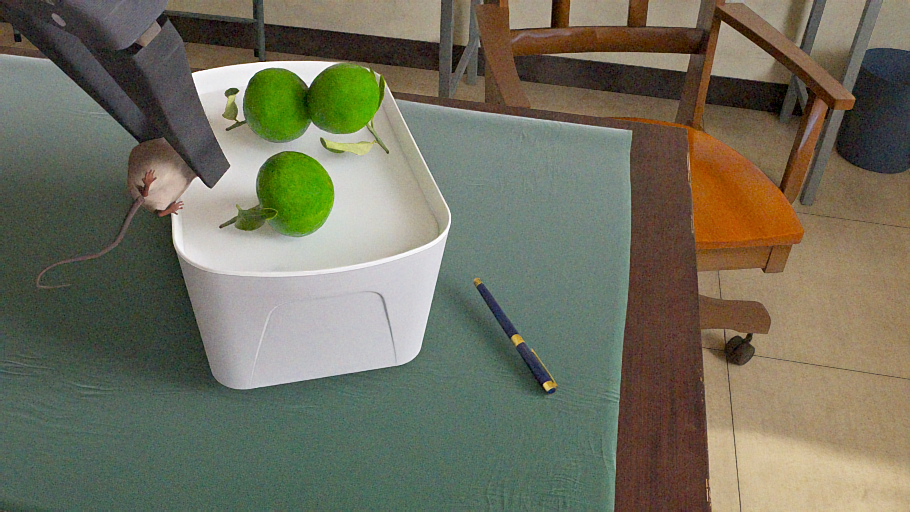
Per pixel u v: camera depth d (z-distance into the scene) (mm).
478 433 606
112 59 313
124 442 586
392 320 598
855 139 2387
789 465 1531
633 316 717
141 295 713
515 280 749
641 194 873
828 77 1333
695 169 1503
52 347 658
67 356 651
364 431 603
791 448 1564
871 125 2326
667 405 636
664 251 794
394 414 617
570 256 781
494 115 996
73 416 603
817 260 2044
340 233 587
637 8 1641
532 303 725
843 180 2355
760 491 1482
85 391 623
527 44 1620
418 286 584
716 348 1778
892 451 1565
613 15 2599
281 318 559
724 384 1693
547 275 757
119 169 872
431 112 995
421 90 2700
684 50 1663
